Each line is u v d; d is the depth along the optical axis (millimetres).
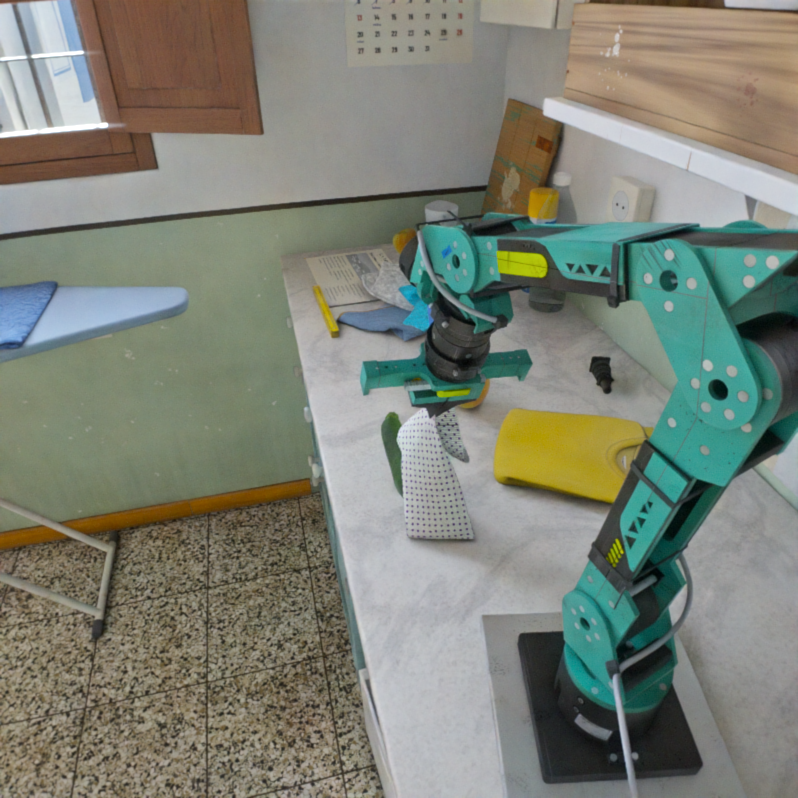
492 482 832
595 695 481
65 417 1659
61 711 1426
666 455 355
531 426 907
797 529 748
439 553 729
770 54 416
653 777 499
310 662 1540
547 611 658
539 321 1226
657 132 537
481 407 980
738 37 441
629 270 337
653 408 971
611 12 588
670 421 345
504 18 1080
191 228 1457
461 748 538
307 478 2018
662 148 522
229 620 1646
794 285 313
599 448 863
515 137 1367
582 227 430
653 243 321
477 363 575
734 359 290
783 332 297
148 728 1395
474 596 677
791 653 606
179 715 1422
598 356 1044
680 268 302
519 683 576
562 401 991
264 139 1385
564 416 925
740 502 791
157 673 1513
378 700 578
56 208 1350
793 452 698
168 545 1873
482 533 755
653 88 548
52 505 1816
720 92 469
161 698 1458
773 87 419
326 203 1509
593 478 815
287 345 1712
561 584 688
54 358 1553
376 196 1531
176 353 1637
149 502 1908
